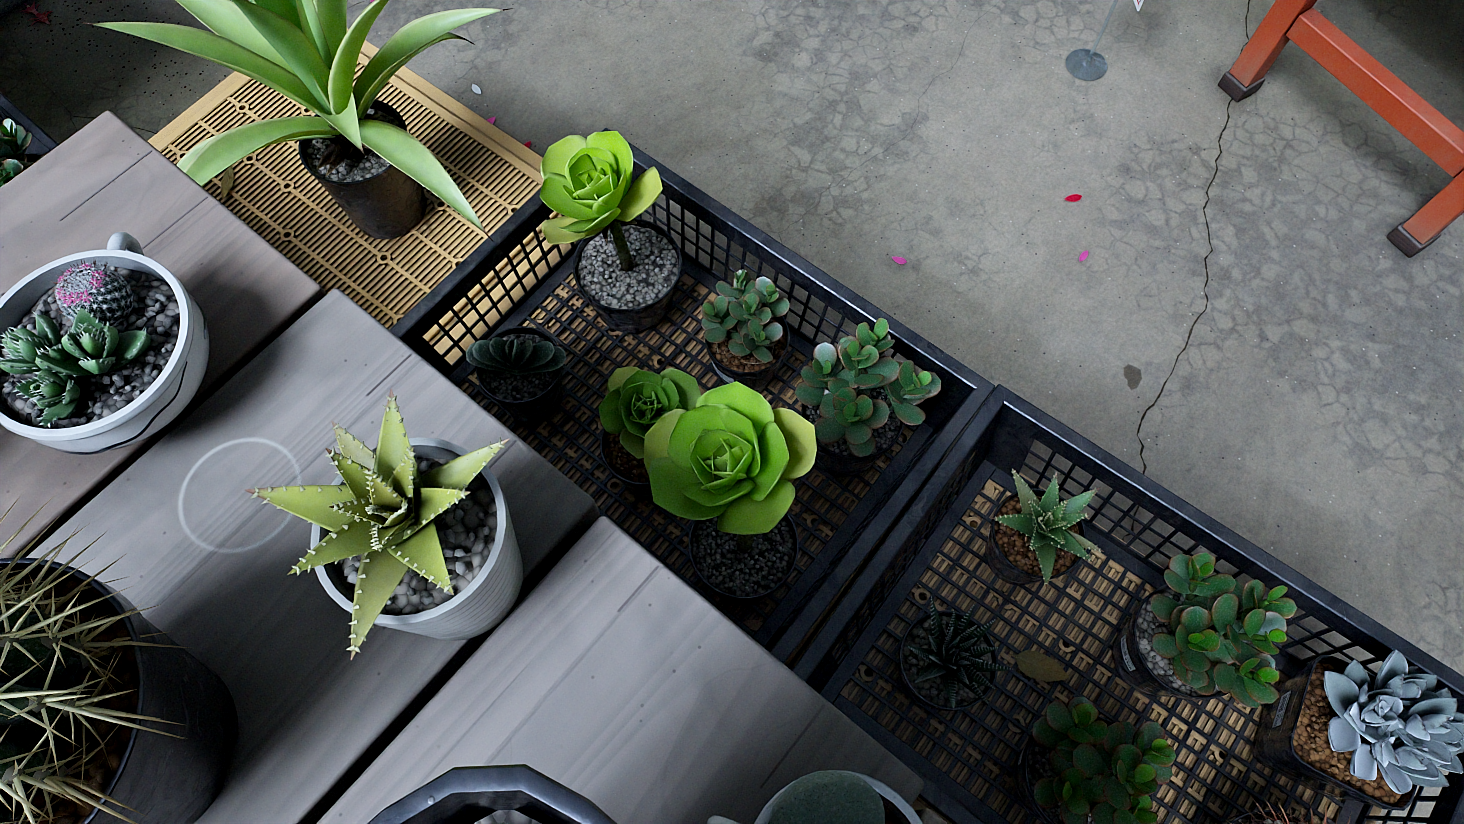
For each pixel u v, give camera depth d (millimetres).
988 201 1509
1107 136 1558
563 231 946
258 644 454
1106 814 782
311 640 454
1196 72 1609
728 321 967
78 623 333
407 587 391
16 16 1680
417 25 964
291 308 526
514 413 1034
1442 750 751
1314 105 1579
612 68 1622
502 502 395
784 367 1094
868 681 955
